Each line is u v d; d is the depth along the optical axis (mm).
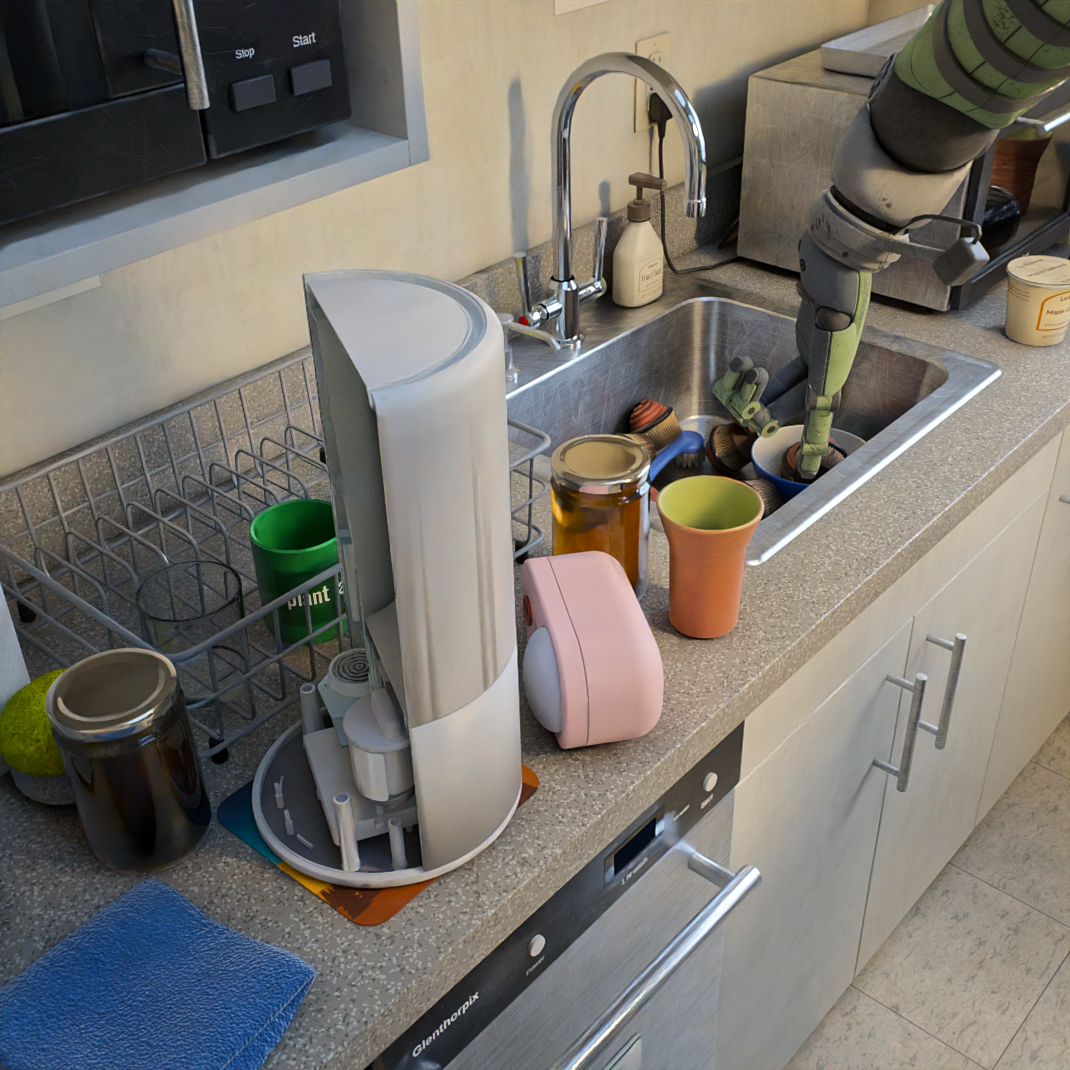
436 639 791
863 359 1614
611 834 973
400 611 767
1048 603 1863
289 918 877
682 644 1113
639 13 1628
